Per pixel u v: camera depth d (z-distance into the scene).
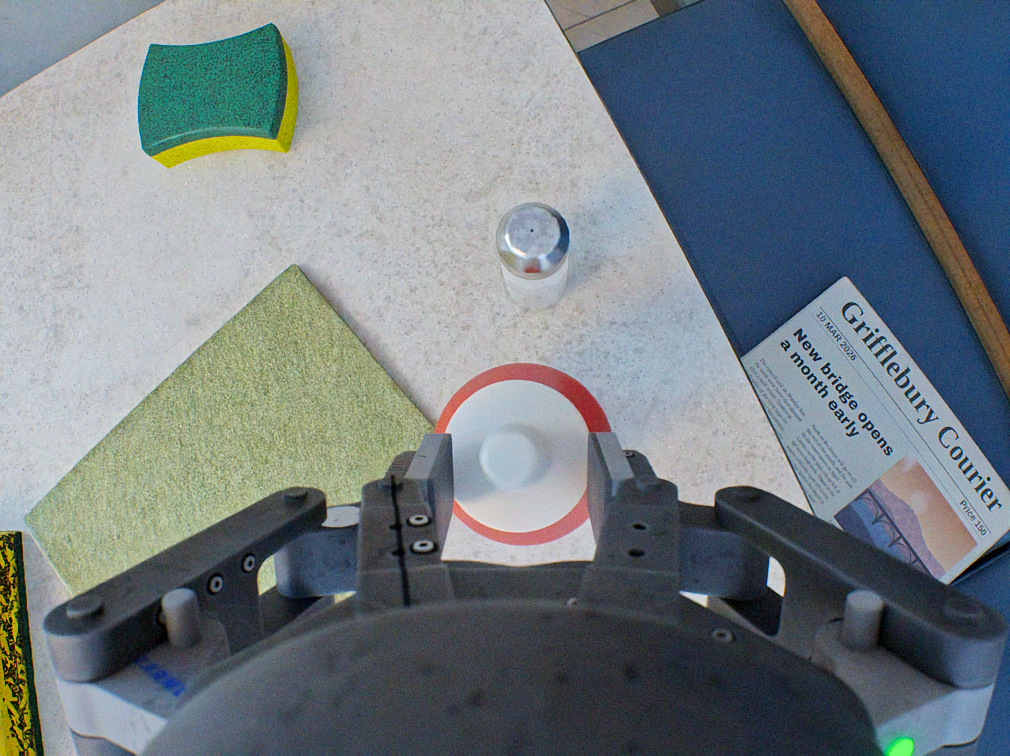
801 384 0.608
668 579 0.082
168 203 0.384
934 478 0.586
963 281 0.662
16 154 0.400
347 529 0.128
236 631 0.107
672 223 0.647
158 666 0.088
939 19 0.499
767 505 0.121
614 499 0.127
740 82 0.657
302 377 0.357
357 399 0.352
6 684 0.341
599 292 0.355
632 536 0.100
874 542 0.584
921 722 0.076
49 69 0.406
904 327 0.614
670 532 0.101
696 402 0.343
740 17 0.667
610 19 1.161
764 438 0.338
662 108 0.661
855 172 0.638
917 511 0.584
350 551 0.129
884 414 0.598
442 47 0.381
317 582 0.128
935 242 0.670
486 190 0.367
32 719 0.348
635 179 0.361
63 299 0.383
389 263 0.367
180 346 0.372
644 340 0.350
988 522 0.576
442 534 0.155
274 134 0.359
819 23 0.711
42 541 0.359
